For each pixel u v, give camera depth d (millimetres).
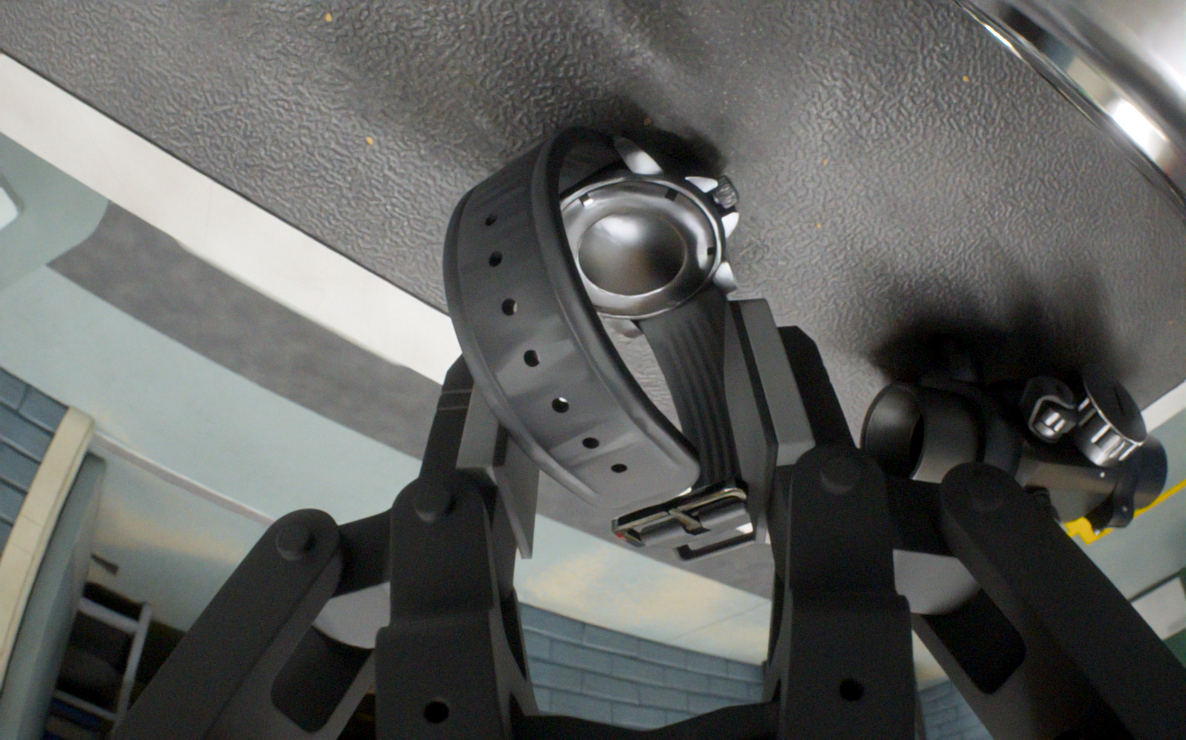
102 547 1655
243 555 1579
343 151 134
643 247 138
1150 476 167
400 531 77
